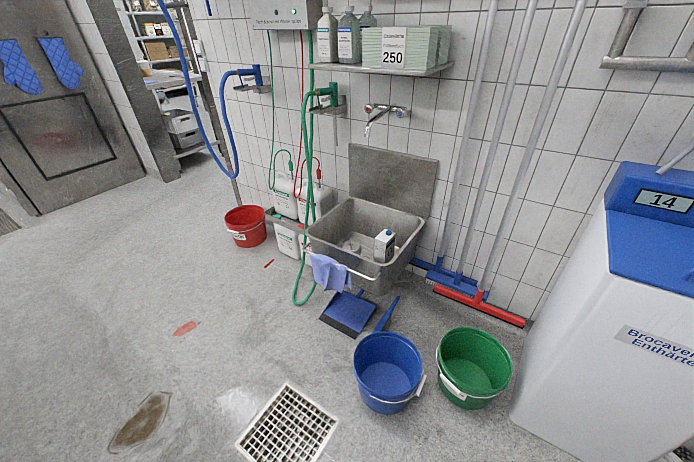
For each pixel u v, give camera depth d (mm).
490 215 1308
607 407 910
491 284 1488
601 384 881
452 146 1248
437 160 1302
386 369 1386
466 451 1122
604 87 904
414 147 1345
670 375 758
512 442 1142
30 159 2421
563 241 1194
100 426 1222
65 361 1461
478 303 1347
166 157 2957
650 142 909
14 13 2127
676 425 816
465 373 1361
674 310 680
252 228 2041
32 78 2263
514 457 1103
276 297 1763
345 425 1203
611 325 777
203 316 1663
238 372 1394
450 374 1159
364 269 1295
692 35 765
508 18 946
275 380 1359
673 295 666
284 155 1853
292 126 1693
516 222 1260
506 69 1015
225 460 1116
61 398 1317
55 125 2482
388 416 1226
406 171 1396
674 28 775
